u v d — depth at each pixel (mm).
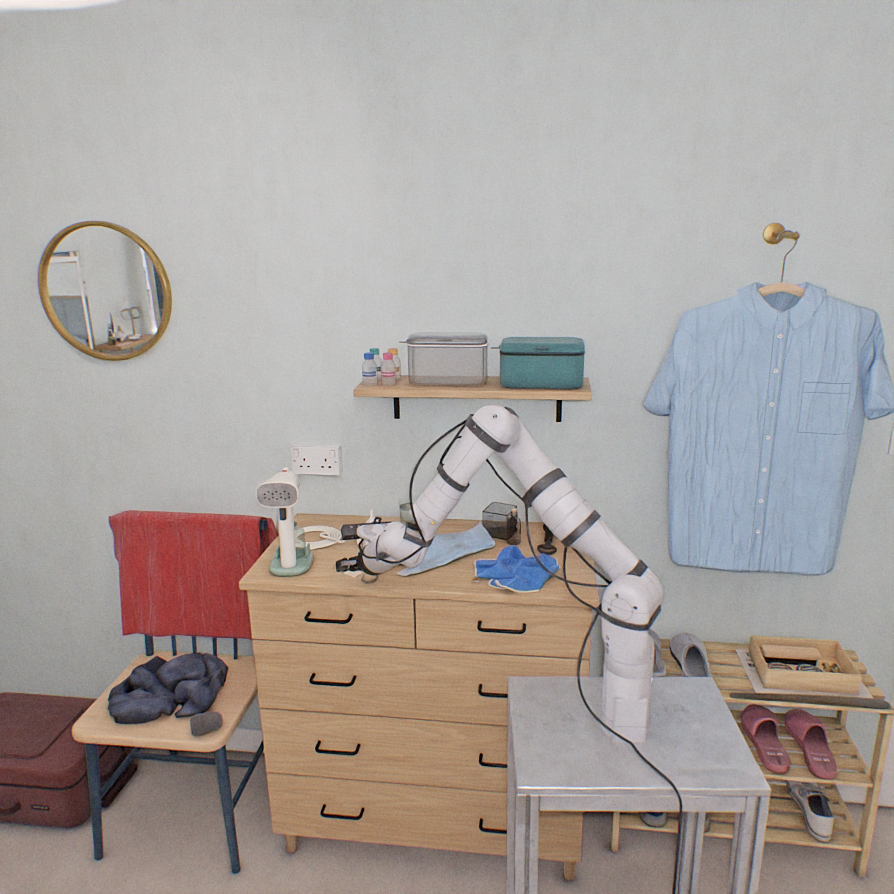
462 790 1989
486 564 1902
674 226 1915
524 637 1825
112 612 2512
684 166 1870
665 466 2108
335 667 1925
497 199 1952
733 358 1858
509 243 1981
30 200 2120
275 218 2043
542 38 1826
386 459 2214
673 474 1942
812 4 1733
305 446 2209
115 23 1947
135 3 1926
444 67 1874
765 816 1327
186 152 2022
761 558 2002
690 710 1514
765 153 1837
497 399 2114
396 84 1901
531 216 1953
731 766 1363
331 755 2012
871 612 2157
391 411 2167
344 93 1924
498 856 2168
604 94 1845
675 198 1894
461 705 1909
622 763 1373
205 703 2073
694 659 2132
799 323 1796
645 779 1334
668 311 1980
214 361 2193
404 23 1857
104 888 2092
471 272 2017
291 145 1980
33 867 2165
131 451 2319
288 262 2075
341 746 1999
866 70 1758
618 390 2060
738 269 1925
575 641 1810
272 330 2140
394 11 1851
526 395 1915
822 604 2170
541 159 1908
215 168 2024
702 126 1838
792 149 1827
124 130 2026
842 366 1818
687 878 1739
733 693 1994
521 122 1889
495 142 1911
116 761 2469
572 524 1396
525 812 1338
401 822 2049
